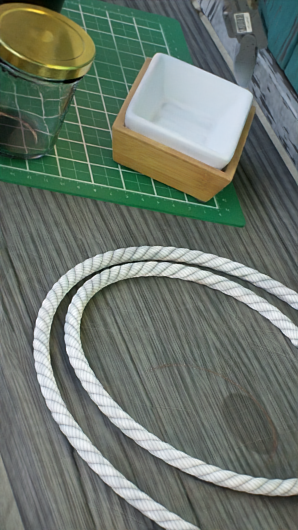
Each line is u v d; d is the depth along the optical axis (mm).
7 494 1801
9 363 983
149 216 1165
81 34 1146
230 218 1197
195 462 956
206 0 1450
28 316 1025
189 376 1036
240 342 1085
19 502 939
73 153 1190
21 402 959
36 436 941
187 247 1151
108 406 970
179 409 1007
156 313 1076
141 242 1135
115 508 918
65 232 1112
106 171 1187
